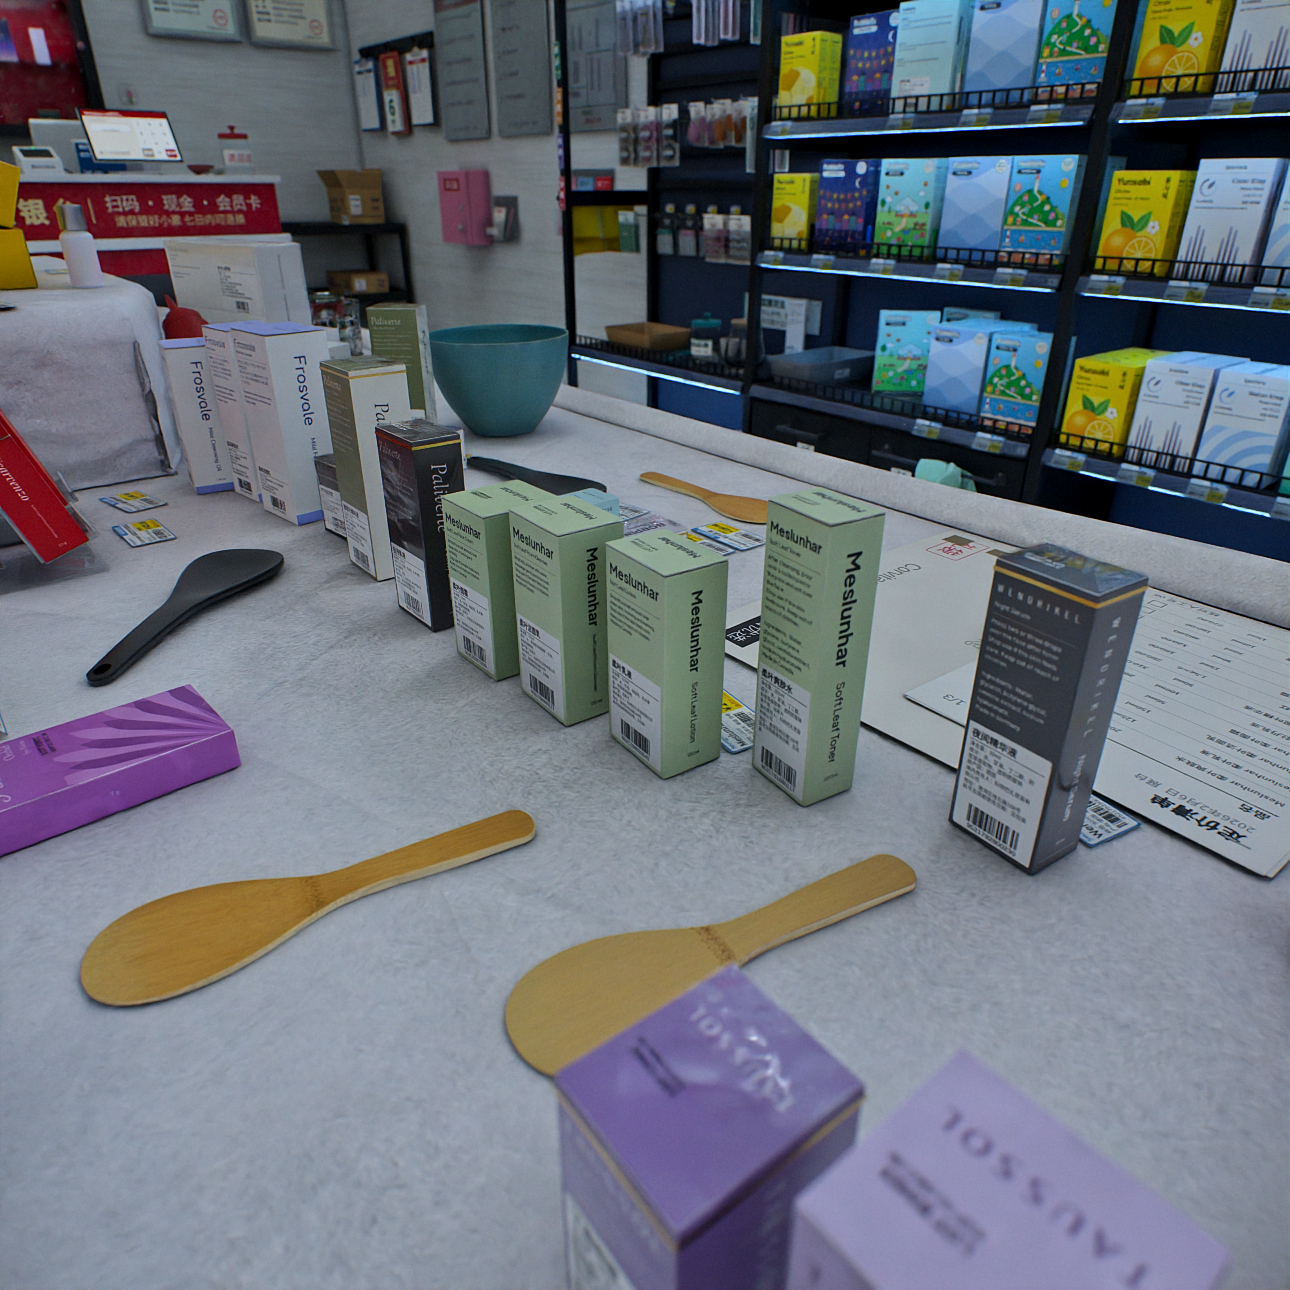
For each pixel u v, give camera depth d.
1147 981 0.374
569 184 3.012
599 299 3.701
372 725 0.551
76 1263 0.277
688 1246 0.183
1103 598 0.368
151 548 0.815
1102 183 1.769
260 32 4.411
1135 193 1.734
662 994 0.362
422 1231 0.285
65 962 0.382
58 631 0.664
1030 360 1.988
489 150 4.001
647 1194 0.185
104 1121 0.318
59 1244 0.281
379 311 1.016
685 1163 0.191
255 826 0.464
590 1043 0.342
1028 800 0.420
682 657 0.472
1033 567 0.392
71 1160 0.305
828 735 0.464
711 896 0.419
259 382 0.826
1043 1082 0.332
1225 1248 0.150
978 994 0.368
